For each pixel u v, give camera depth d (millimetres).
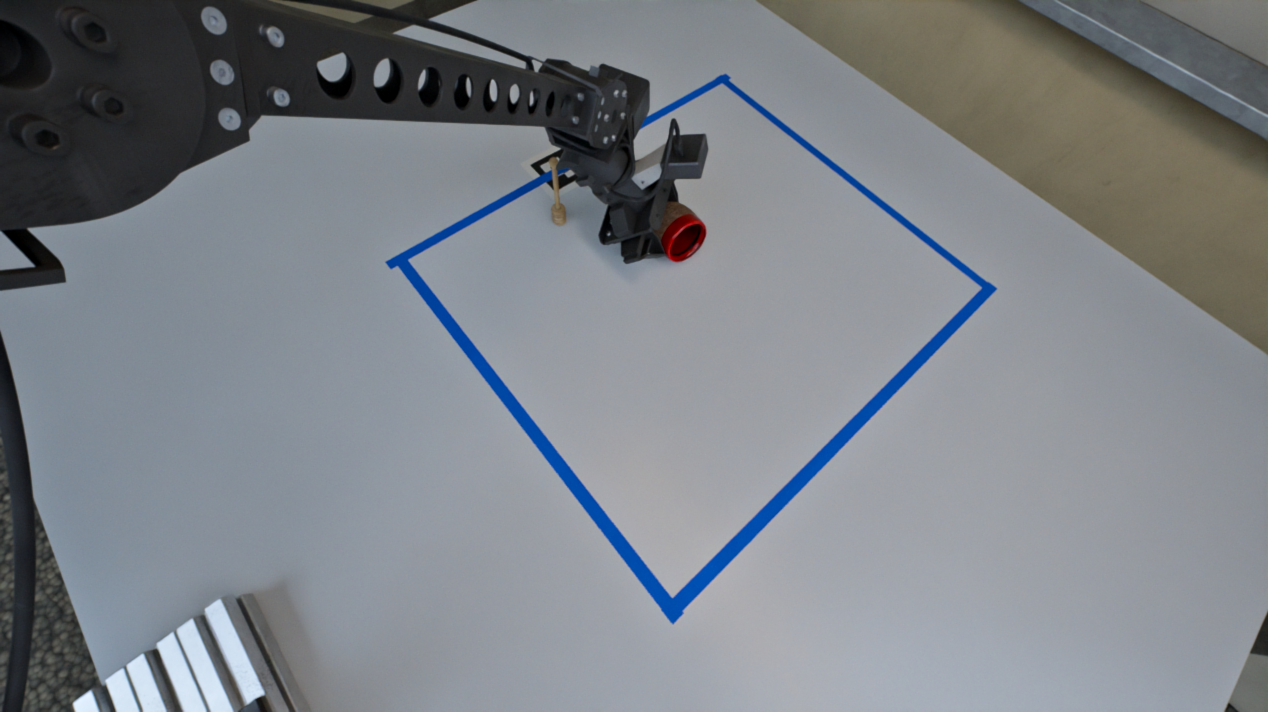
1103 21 619
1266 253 651
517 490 487
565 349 558
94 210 105
